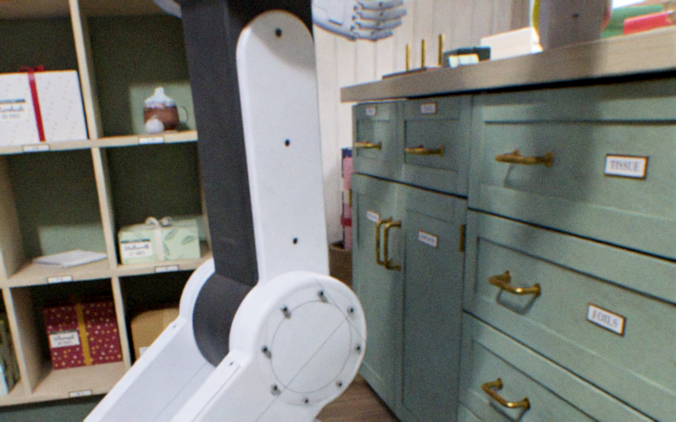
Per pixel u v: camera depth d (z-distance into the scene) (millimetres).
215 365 803
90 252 2075
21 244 2084
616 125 796
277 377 707
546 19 919
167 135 1776
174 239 1930
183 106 2061
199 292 799
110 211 1921
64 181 2076
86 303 2104
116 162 2083
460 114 1169
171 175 2126
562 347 951
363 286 1878
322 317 712
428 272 1409
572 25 922
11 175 2043
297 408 732
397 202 1522
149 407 828
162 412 839
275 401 715
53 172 2061
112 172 2092
